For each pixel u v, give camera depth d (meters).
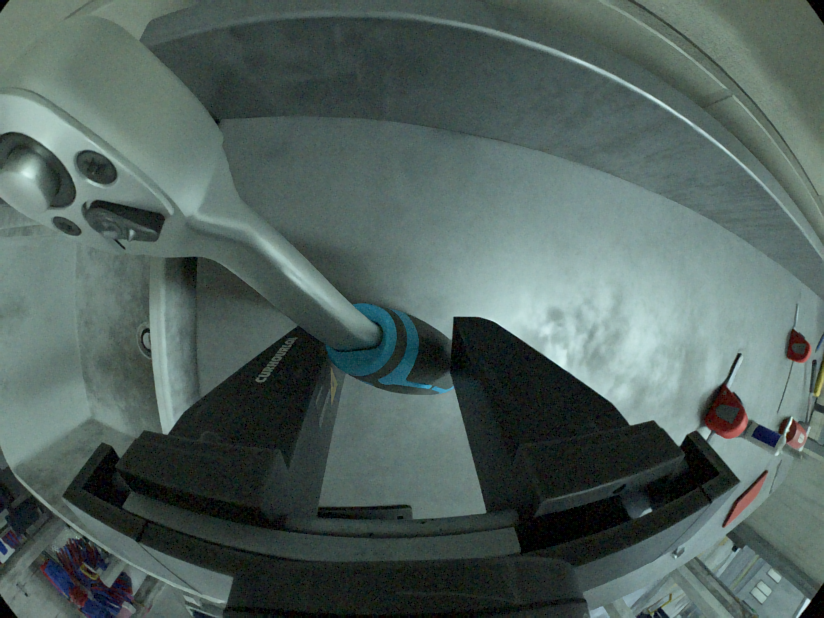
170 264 0.204
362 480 0.209
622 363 0.215
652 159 0.146
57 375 0.412
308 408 0.070
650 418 0.227
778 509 0.765
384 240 0.189
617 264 0.204
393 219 0.188
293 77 0.125
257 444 0.058
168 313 0.207
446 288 0.196
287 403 0.071
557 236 0.197
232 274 0.184
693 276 0.213
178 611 1.292
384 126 0.180
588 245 0.200
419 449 0.209
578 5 0.082
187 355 0.248
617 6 0.073
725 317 0.224
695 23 0.056
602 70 0.088
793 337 0.247
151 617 1.317
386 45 0.100
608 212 0.198
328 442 0.088
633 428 0.051
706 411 0.238
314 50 0.103
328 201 0.183
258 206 0.180
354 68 0.118
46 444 0.330
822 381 0.287
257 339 0.190
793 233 0.129
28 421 0.289
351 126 0.178
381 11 0.080
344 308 0.075
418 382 0.111
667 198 0.201
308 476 0.064
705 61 0.074
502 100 0.133
